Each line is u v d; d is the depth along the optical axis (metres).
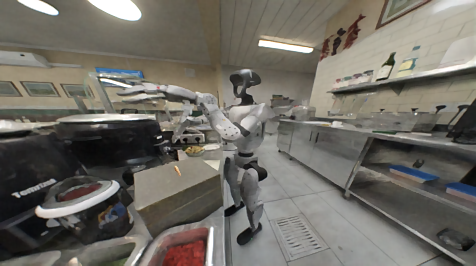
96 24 1.765
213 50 2.132
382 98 1.163
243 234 0.725
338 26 1.525
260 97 3.842
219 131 0.331
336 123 1.073
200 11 1.303
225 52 2.570
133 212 0.289
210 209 0.276
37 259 0.160
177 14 1.572
